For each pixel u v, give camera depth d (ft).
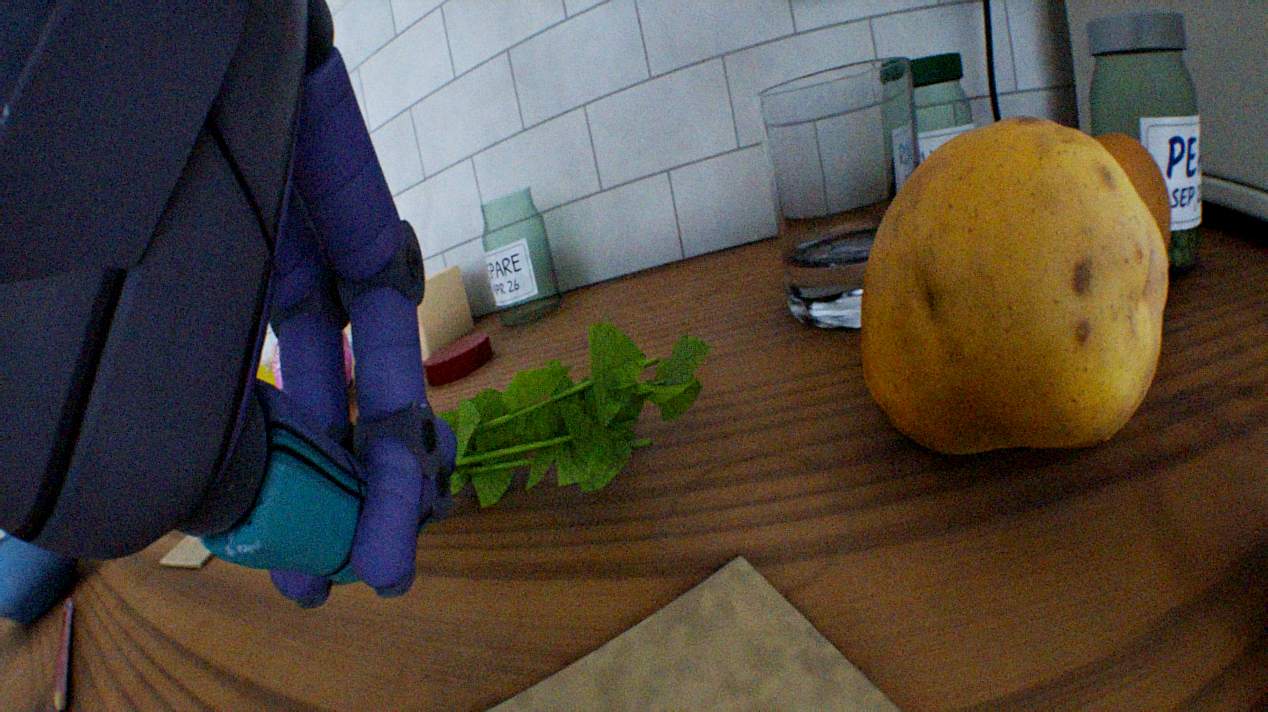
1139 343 0.207
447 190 1.743
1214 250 0.451
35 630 0.473
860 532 0.350
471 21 1.530
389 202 0.207
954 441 0.326
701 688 0.270
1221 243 0.456
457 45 1.568
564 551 0.449
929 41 1.188
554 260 1.712
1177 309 0.389
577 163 1.590
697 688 0.271
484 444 0.523
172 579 0.584
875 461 0.417
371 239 0.202
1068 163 0.222
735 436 0.539
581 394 0.575
